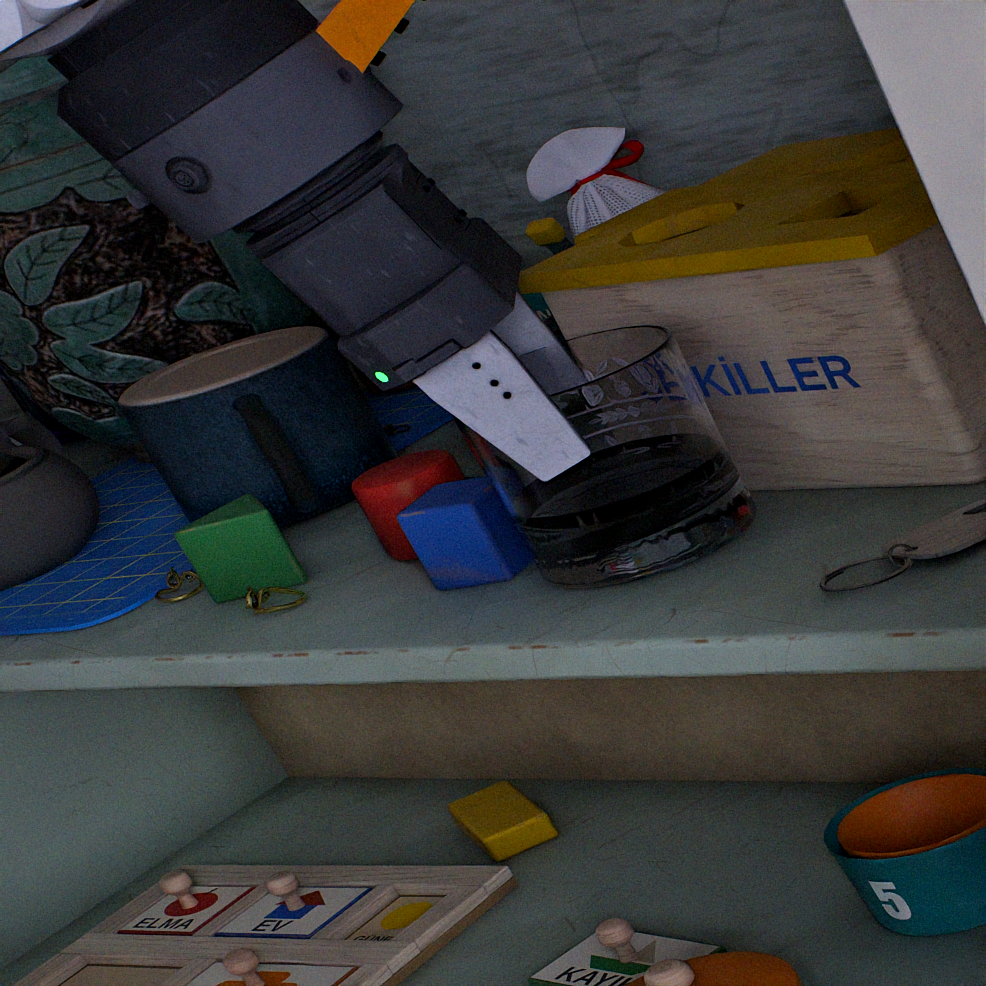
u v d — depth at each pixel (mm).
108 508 1302
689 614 893
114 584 1157
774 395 962
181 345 1298
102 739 1658
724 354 965
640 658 887
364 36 879
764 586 897
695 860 1439
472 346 891
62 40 857
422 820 1616
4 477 1191
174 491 1175
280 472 1115
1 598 1195
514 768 1631
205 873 1602
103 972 1525
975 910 1261
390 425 1280
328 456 1158
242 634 1033
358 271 882
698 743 1525
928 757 1432
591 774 1594
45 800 1625
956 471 930
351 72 881
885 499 947
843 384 937
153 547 1199
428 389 897
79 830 1643
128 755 1672
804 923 1327
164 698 1694
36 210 1257
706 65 1240
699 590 914
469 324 878
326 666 982
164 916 1557
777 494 993
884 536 909
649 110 1274
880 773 1460
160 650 1046
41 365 1308
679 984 1168
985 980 1216
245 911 1526
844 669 839
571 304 999
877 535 912
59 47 863
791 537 939
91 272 1271
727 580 915
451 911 1438
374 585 1041
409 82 1344
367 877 1518
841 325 919
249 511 1064
